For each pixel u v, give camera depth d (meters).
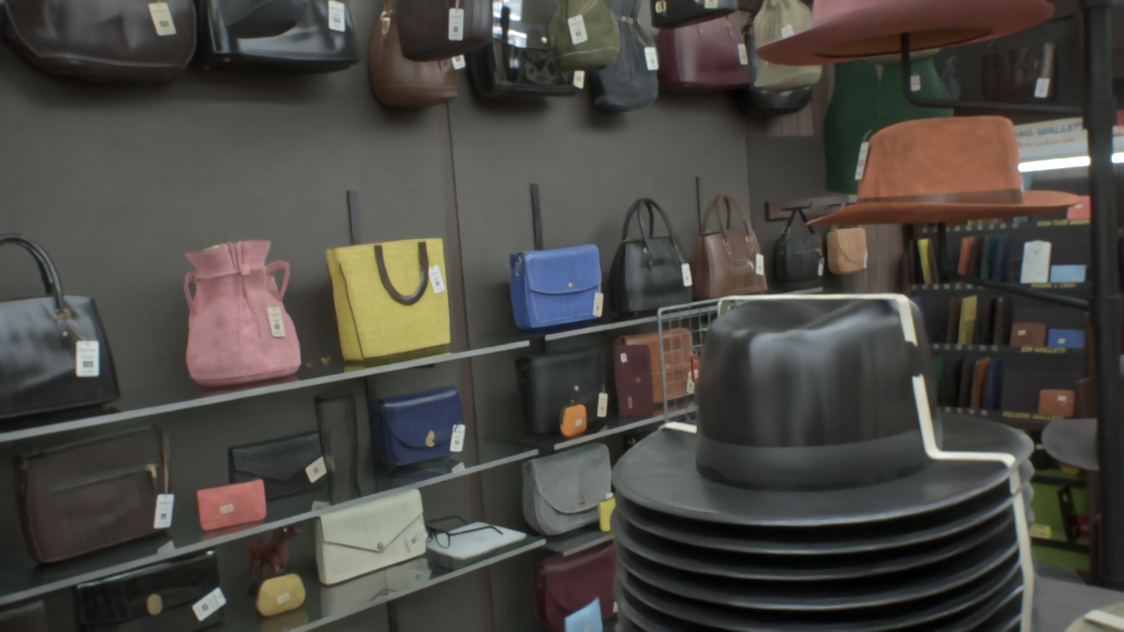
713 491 0.684
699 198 3.147
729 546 0.623
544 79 2.533
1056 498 3.634
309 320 2.245
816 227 3.603
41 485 1.685
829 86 3.659
